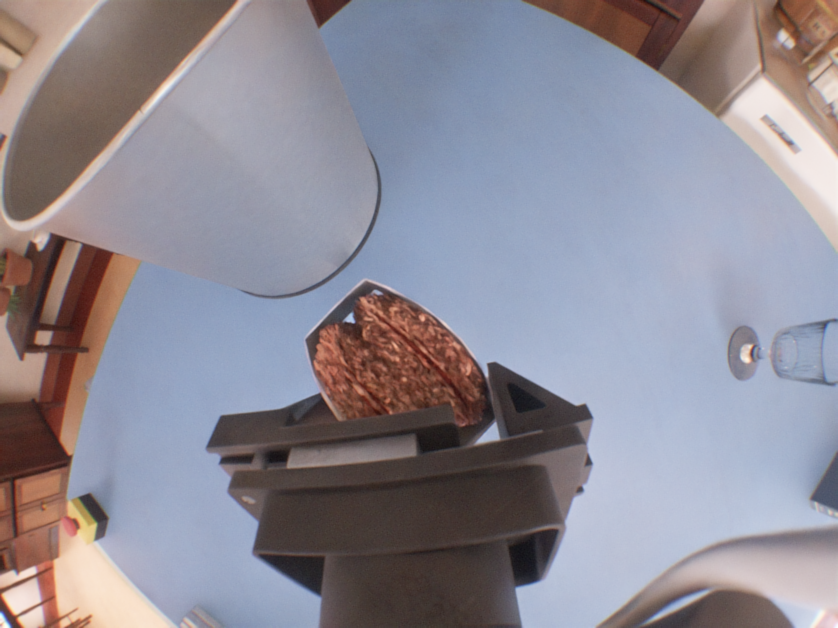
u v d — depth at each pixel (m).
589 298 0.369
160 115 0.106
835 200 0.316
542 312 0.373
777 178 0.348
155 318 0.422
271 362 0.398
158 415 0.409
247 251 0.247
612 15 0.505
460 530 0.071
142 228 0.156
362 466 0.088
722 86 0.429
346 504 0.082
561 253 0.377
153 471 0.404
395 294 0.168
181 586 0.384
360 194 0.334
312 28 0.169
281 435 0.103
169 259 0.211
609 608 0.325
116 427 0.417
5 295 0.777
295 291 0.392
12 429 0.846
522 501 0.074
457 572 0.067
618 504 0.342
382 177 0.405
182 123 0.118
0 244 0.771
